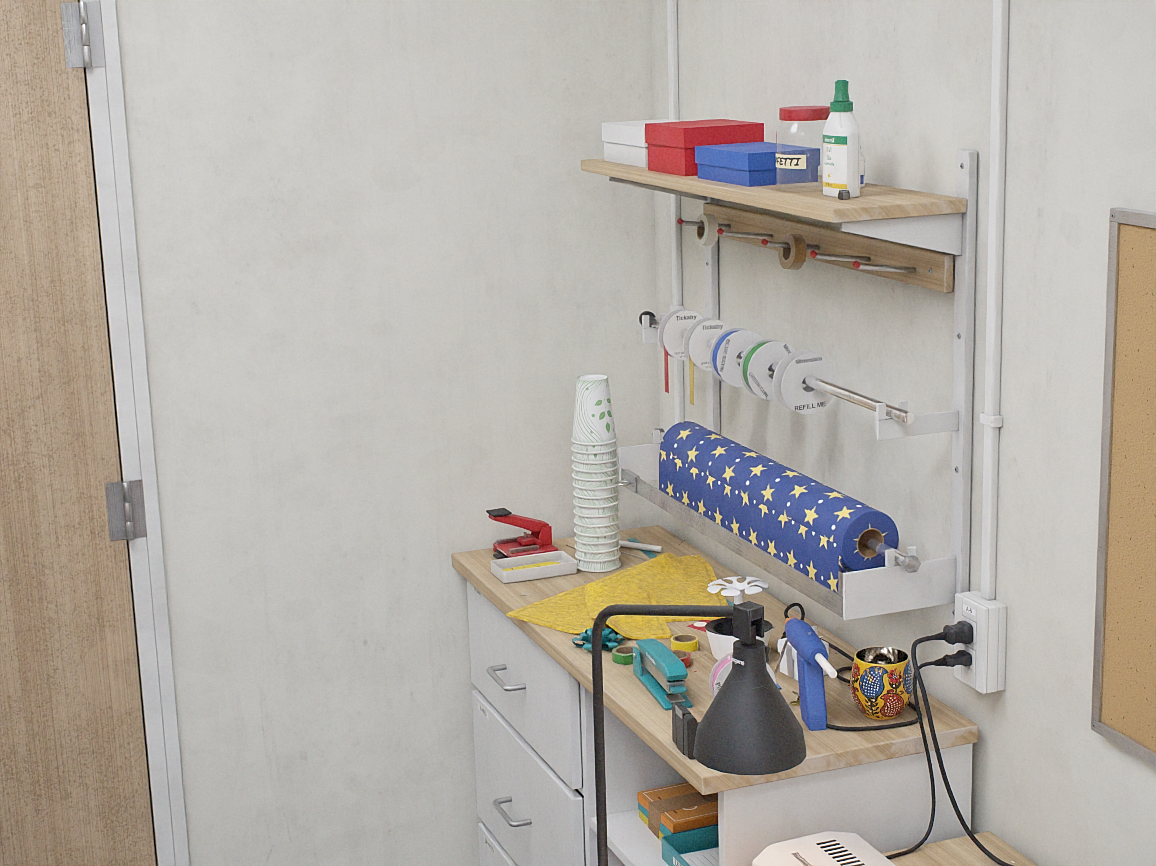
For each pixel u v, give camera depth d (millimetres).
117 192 3001
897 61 2517
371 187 3161
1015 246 2305
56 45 2923
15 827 3160
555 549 3285
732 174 2626
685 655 2747
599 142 3292
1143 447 2092
